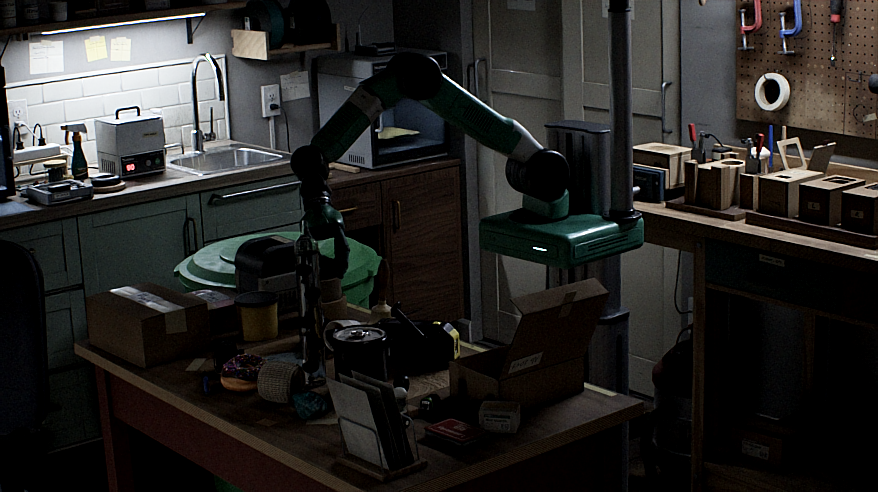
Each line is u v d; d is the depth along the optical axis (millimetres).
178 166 4838
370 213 5302
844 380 4313
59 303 4392
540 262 3235
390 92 3086
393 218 5375
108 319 2953
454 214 5562
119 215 4476
